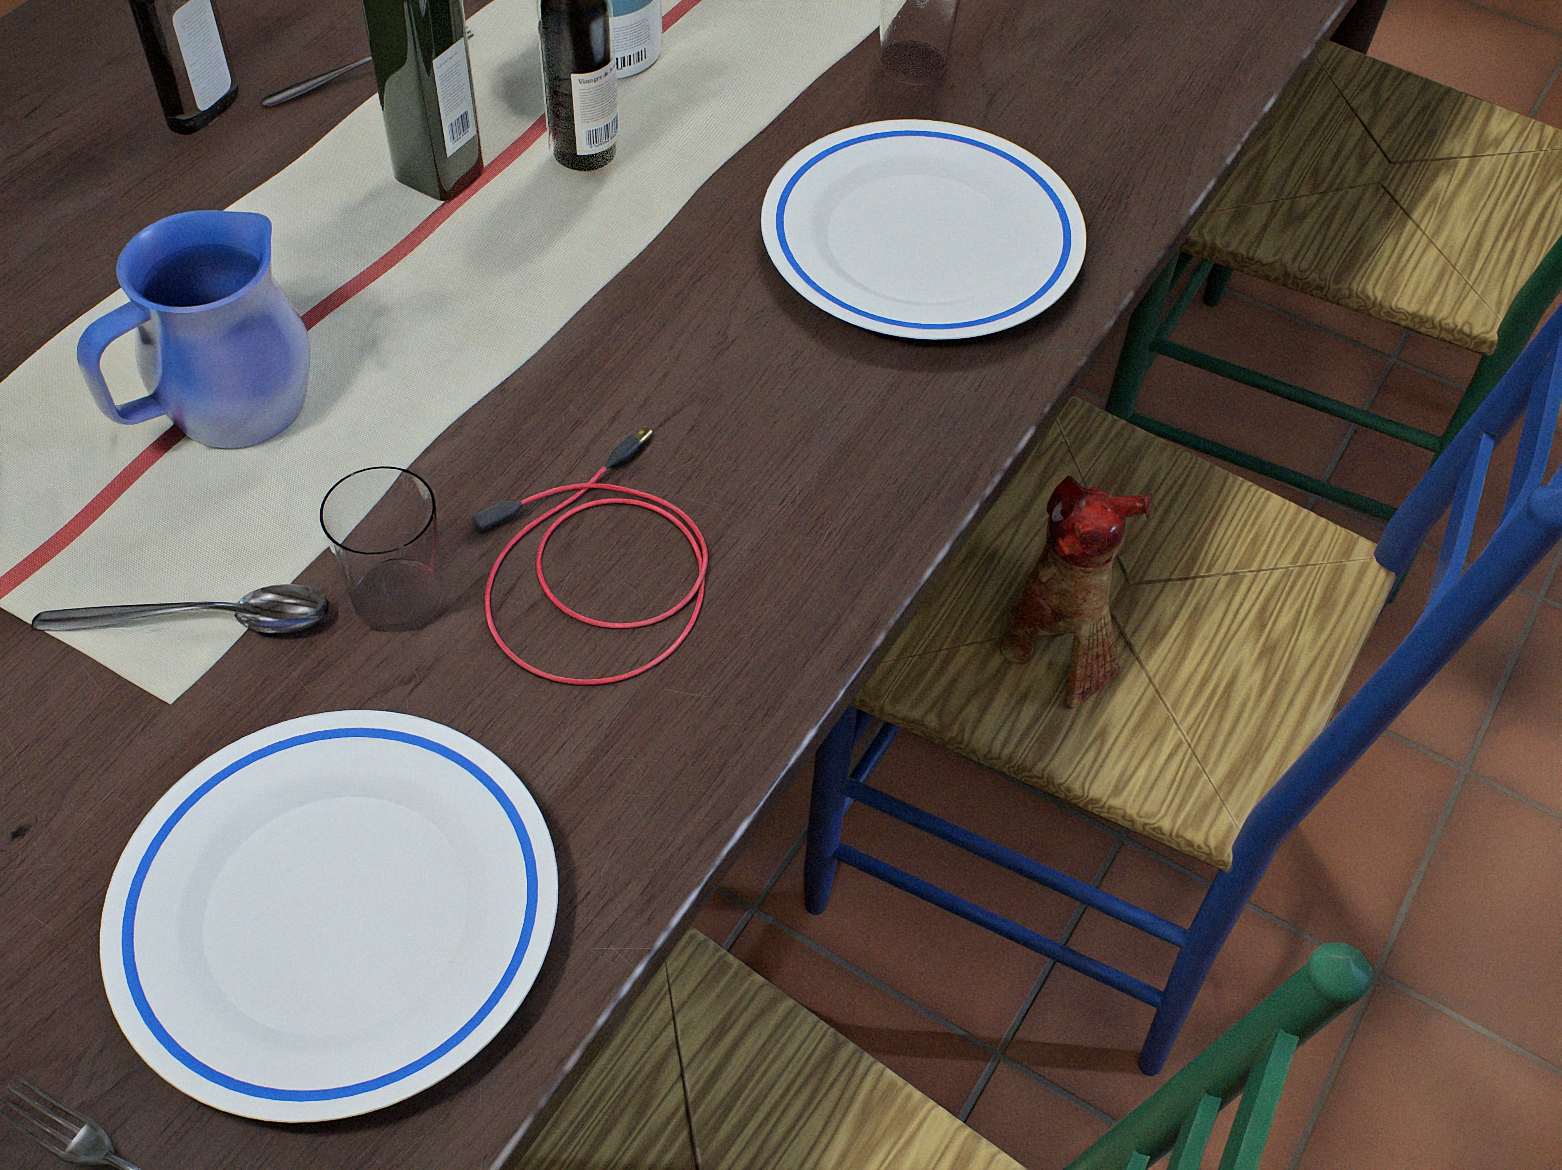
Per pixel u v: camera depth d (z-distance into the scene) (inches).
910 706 57.01
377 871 39.42
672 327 50.81
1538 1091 67.92
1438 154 75.62
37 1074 36.47
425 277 51.74
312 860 39.54
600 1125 48.06
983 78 58.66
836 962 70.29
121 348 49.51
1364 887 73.19
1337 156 75.31
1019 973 70.26
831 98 57.71
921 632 58.83
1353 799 75.83
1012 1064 67.89
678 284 51.94
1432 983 70.59
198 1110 36.11
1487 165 75.27
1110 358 92.11
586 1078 48.87
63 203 53.26
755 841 73.58
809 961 70.28
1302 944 71.47
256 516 45.89
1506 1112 67.35
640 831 40.50
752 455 47.83
